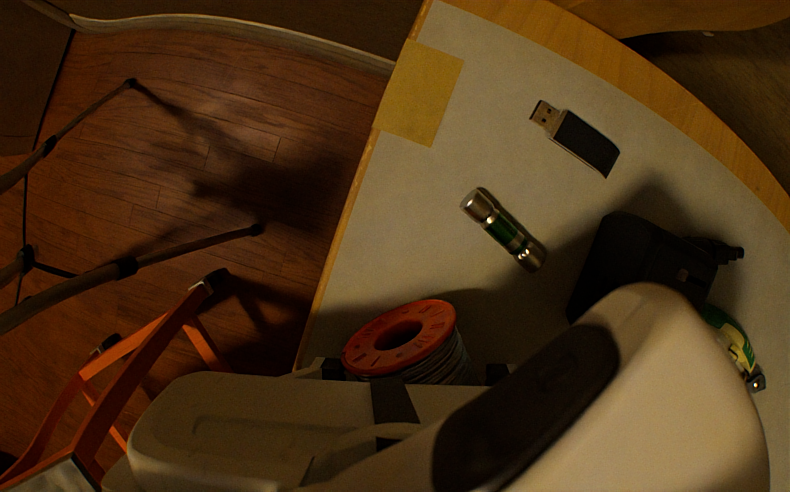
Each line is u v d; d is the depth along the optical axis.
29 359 0.933
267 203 0.911
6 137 0.606
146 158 0.837
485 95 0.214
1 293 0.843
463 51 0.205
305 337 0.247
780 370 0.312
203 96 0.815
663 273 0.199
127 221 0.876
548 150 0.227
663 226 0.250
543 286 0.253
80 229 0.858
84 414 1.019
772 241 0.266
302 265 0.965
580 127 0.216
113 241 0.884
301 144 0.880
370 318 0.246
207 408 0.149
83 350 0.958
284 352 1.027
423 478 0.061
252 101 0.835
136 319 0.954
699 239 0.242
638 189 0.240
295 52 0.813
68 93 0.714
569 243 0.246
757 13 0.089
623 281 0.209
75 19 0.551
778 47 0.124
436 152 0.221
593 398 0.051
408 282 0.242
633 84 0.219
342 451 0.117
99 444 0.399
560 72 0.213
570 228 0.243
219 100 0.824
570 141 0.218
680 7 0.125
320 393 0.166
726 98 0.245
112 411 0.454
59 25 0.605
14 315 0.292
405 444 0.073
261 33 0.690
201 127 0.837
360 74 0.846
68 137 0.767
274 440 0.137
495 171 0.228
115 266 0.503
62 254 0.867
